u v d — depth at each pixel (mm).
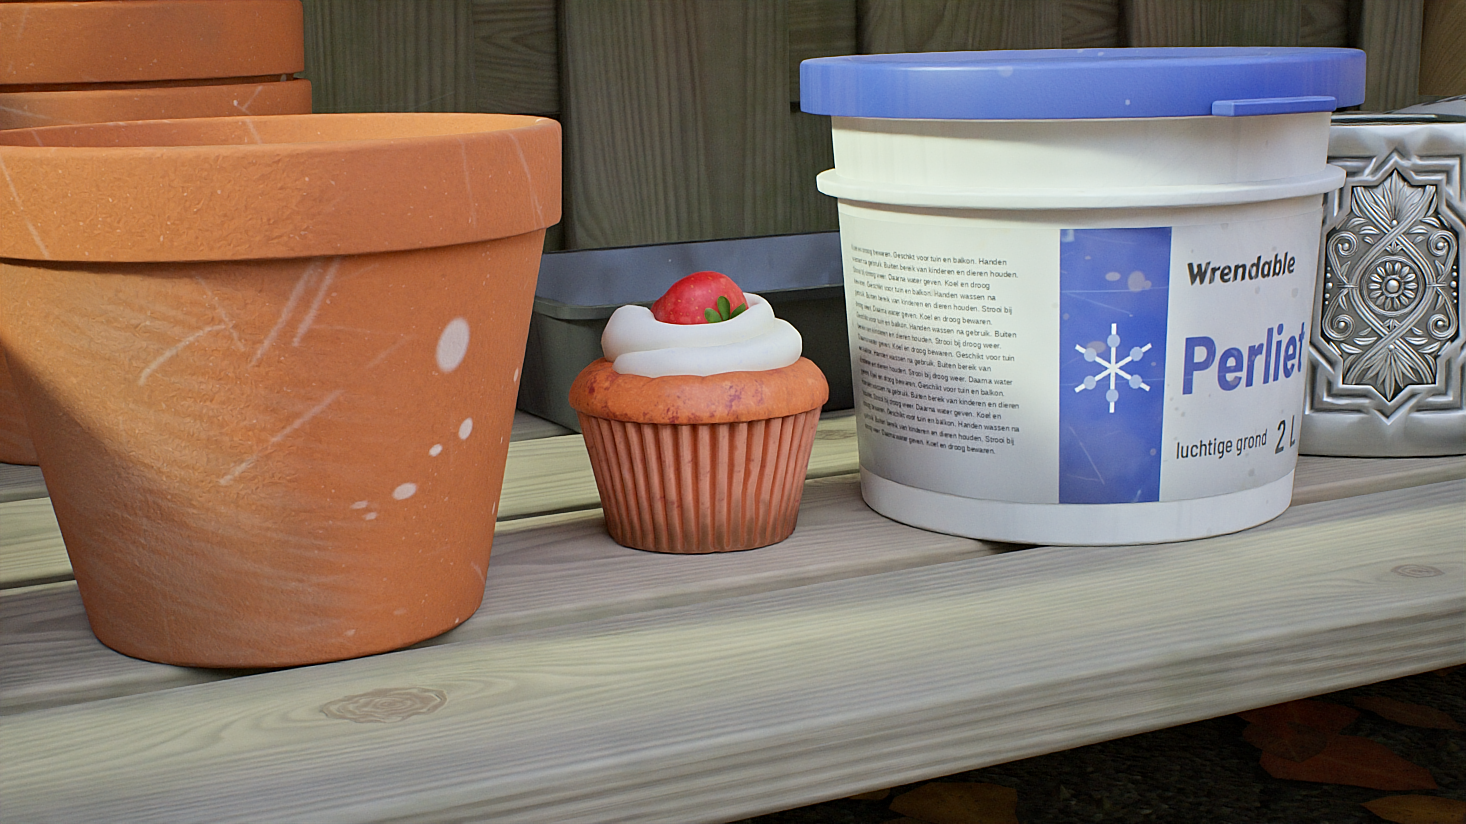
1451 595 547
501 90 1098
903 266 607
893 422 625
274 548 493
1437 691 1224
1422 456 709
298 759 444
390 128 594
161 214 460
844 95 601
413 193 474
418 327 489
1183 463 598
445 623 528
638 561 597
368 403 488
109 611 514
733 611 546
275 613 500
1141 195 569
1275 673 521
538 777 432
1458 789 1073
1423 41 1007
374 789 425
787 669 497
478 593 544
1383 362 702
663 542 603
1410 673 543
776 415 592
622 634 528
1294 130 592
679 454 591
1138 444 593
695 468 594
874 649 511
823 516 646
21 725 469
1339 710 1182
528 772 433
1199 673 509
